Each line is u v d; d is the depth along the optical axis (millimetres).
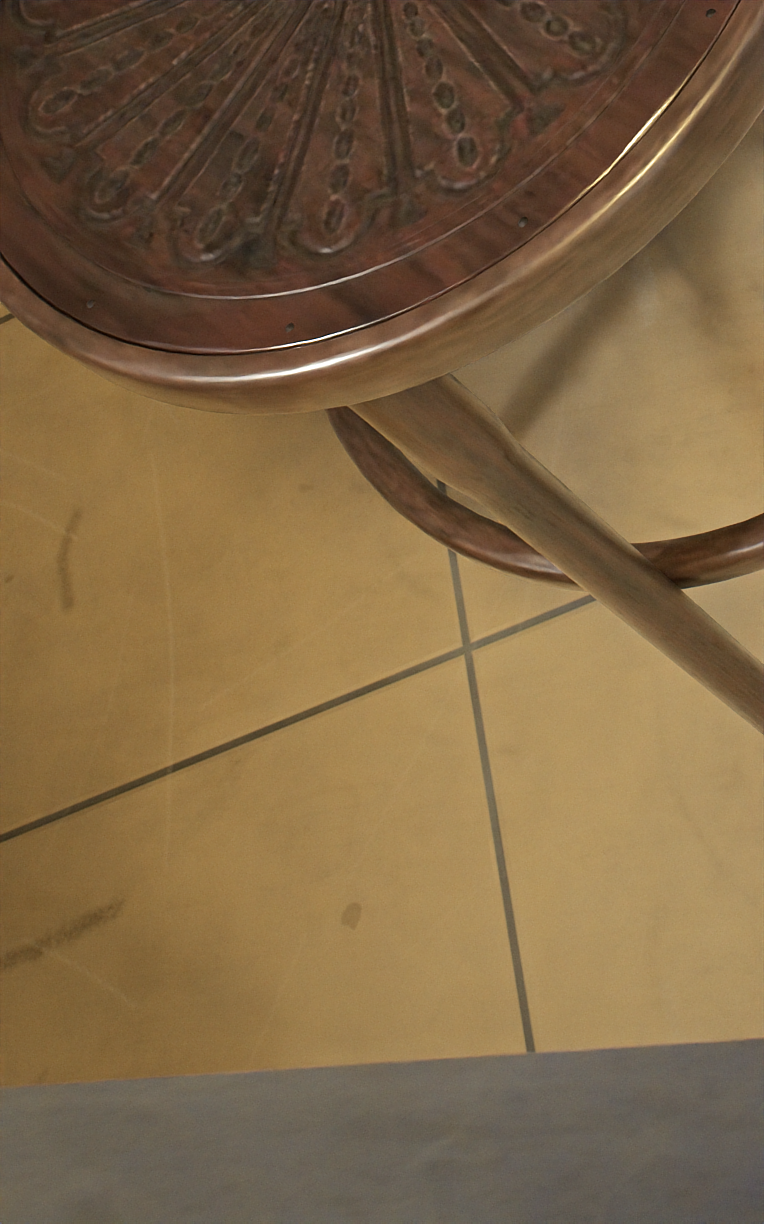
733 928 1316
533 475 1066
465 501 1501
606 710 1402
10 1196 101
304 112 1039
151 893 1488
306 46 1058
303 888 1442
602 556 1109
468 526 1222
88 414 1664
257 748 1496
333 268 987
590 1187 99
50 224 1068
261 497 1571
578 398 1495
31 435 1679
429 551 1498
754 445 1428
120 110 1084
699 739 1369
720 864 1334
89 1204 100
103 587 1598
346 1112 107
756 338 1456
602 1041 1323
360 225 992
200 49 1083
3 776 1572
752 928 1311
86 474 1643
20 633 1613
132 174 1061
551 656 1431
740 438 1434
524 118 977
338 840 1445
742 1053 112
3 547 1649
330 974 1412
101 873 1509
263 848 1465
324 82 1044
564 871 1373
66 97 1098
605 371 1494
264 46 1068
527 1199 98
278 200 1020
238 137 1048
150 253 1035
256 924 1447
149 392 1026
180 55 1086
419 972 1387
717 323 1473
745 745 1355
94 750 1549
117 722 1550
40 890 1524
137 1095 110
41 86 1106
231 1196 100
